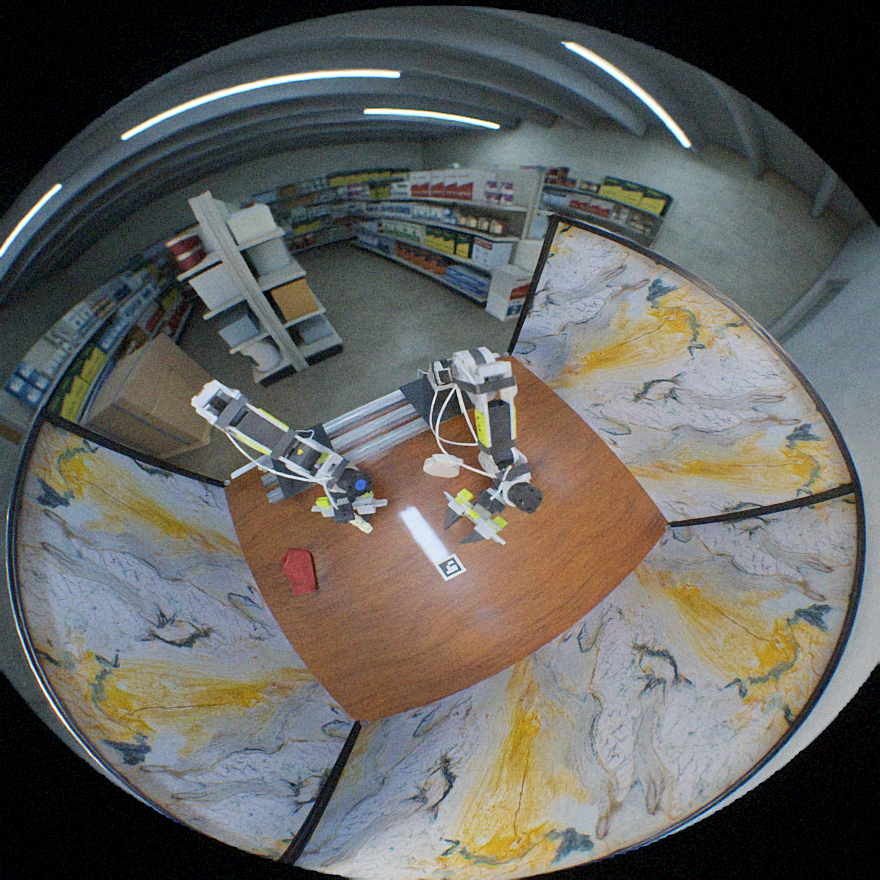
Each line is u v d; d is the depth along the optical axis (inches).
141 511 11.84
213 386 11.54
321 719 10.54
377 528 25.43
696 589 11.63
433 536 25.12
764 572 6.55
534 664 16.01
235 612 15.16
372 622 20.23
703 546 15.54
